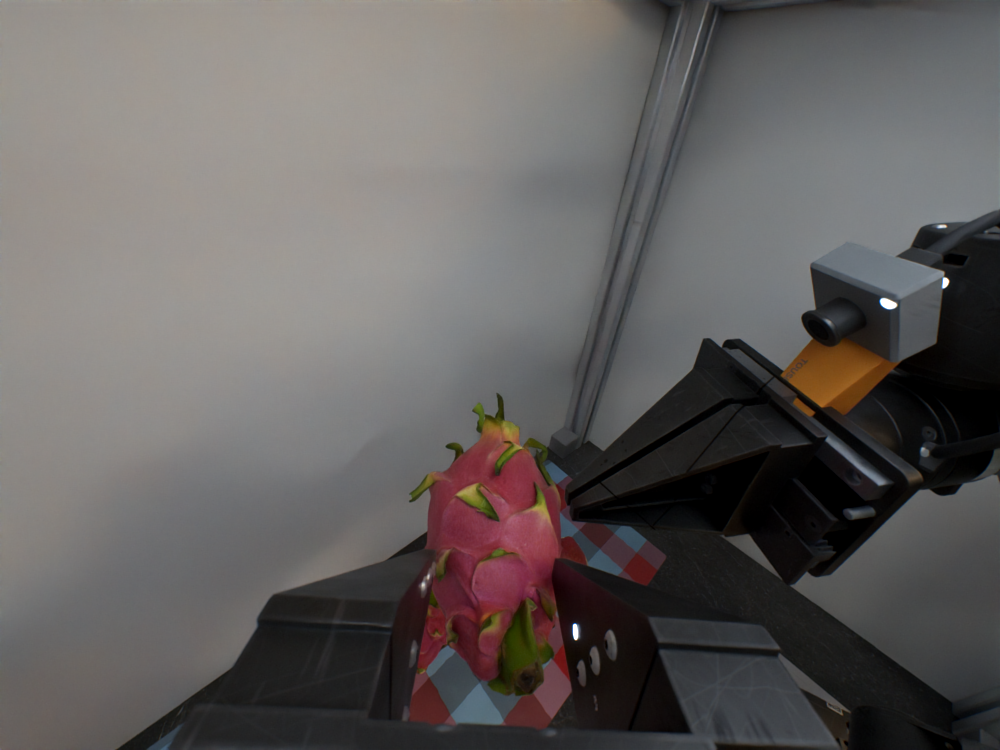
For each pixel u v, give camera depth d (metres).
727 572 0.532
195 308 0.225
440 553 0.163
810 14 0.331
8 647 0.245
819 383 0.163
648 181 0.442
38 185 0.165
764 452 0.147
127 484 0.246
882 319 0.132
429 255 0.319
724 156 0.411
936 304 0.126
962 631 0.400
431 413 0.423
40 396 0.198
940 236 0.155
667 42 0.382
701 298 0.480
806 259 0.389
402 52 0.234
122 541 0.261
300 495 0.350
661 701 0.069
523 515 0.166
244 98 0.196
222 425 0.269
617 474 0.181
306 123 0.218
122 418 0.227
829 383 0.159
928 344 0.137
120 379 0.217
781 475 0.158
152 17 0.164
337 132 0.231
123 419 0.227
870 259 0.136
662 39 0.385
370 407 0.356
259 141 0.208
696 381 0.183
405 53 0.236
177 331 0.224
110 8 0.156
